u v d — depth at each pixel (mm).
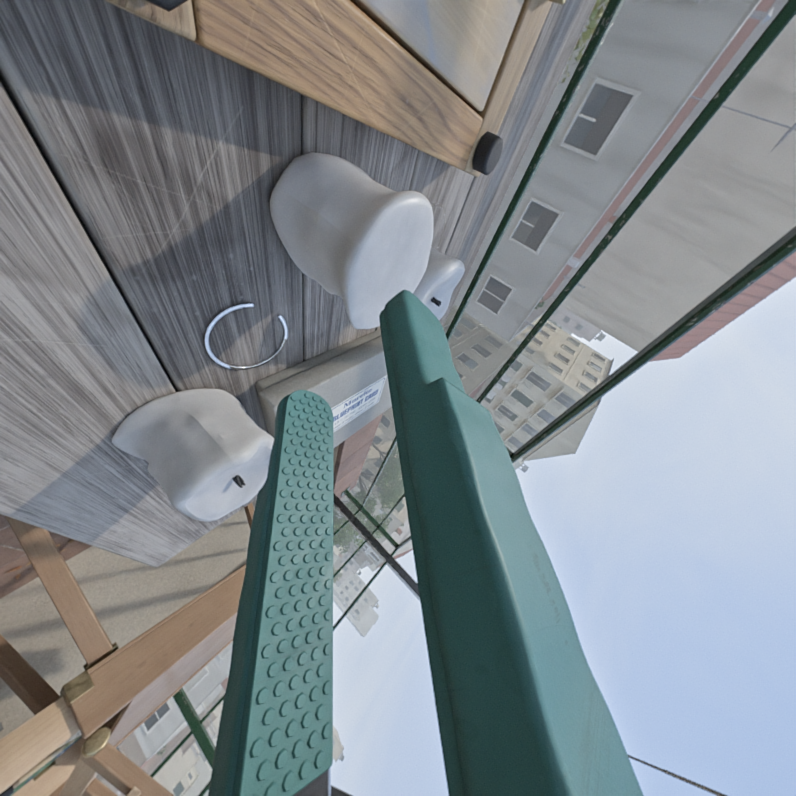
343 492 1685
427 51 131
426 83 140
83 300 119
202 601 575
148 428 167
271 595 75
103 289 121
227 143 120
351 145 160
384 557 1357
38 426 137
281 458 97
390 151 182
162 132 104
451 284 230
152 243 123
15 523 463
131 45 88
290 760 63
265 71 94
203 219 131
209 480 158
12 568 948
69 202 107
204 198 126
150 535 261
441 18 126
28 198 92
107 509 203
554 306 480
